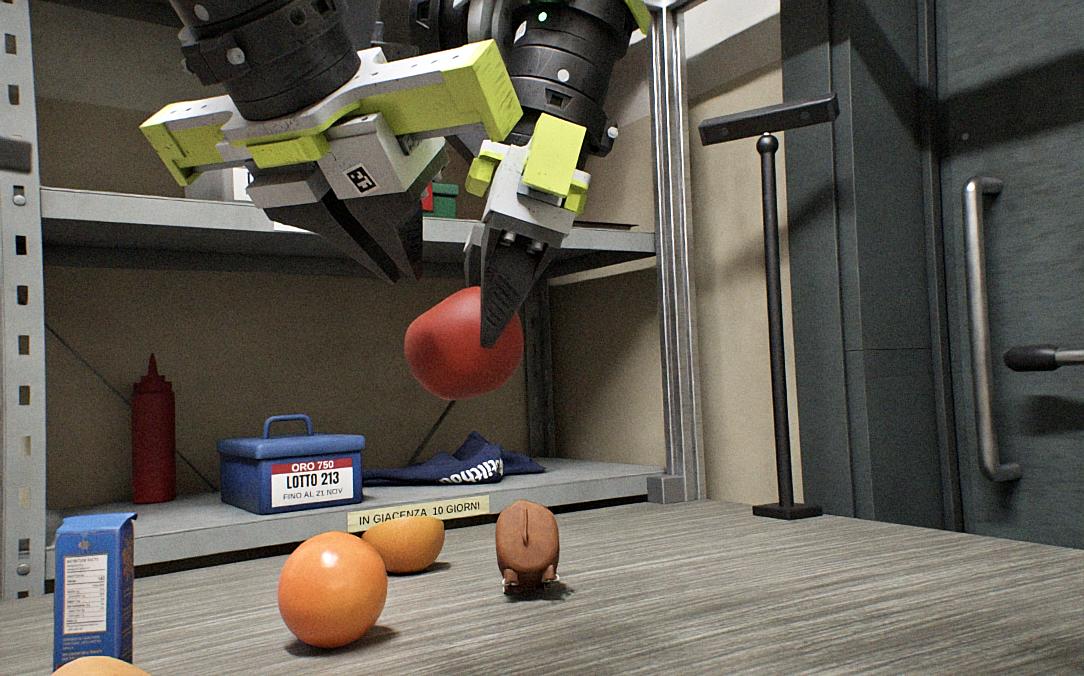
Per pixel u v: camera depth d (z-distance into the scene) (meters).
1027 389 1.194
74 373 1.378
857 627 0.665
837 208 1.237
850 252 1.220
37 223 0.994
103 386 1.396
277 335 1.535
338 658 0.638
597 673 0.578
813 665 0.583
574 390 1.751
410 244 0.439
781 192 1.317
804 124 1.162
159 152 0.451
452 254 1.582
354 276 1.612
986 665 0.582
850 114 1.221
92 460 1.383
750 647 0.622
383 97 0.379
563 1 0.482
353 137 0.385
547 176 0.416
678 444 1.334
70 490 1.367
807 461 1.274
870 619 0.685
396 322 1.649
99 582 0.536
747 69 1.372
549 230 0.439
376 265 0.453
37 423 0.982
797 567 0.865
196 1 0.358
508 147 0.480
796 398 1.297
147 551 1.033
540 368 1.787
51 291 1.369
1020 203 1.199
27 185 0.992
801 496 1.293
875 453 1.206
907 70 1.284
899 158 1.267
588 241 1.379
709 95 1.438
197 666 0.643
